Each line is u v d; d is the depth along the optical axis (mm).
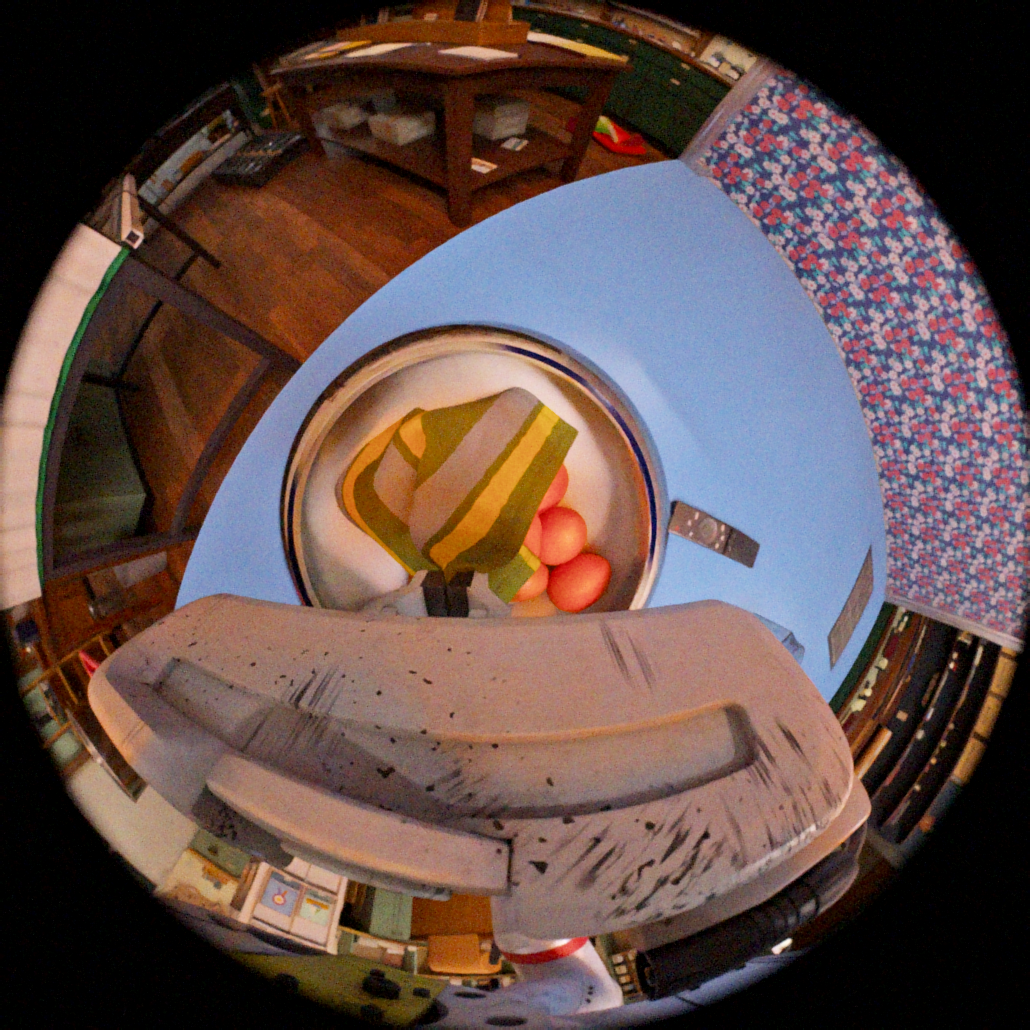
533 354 144
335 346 229
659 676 51
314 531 204
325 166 680
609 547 246
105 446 499
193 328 746
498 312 245
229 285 751
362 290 892
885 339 184
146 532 831
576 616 76
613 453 230
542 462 208
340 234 820
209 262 619
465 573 120
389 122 424
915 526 290
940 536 204
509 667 58
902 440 257
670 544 295
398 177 789
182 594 229
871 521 381
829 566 357
